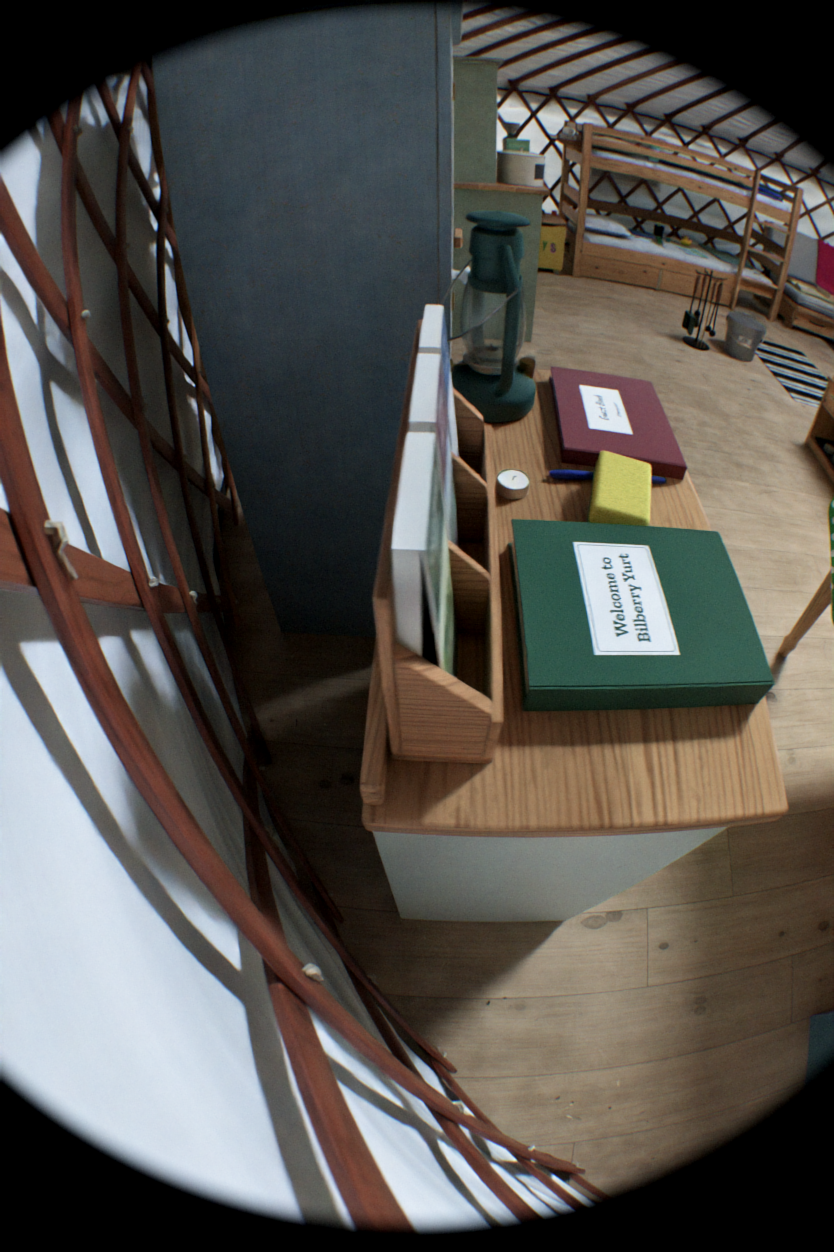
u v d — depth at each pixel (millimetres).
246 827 618
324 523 1173
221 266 719
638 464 592
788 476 1948
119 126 612
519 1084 800
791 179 2980
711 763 420
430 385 365
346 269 729
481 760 427
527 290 2340
